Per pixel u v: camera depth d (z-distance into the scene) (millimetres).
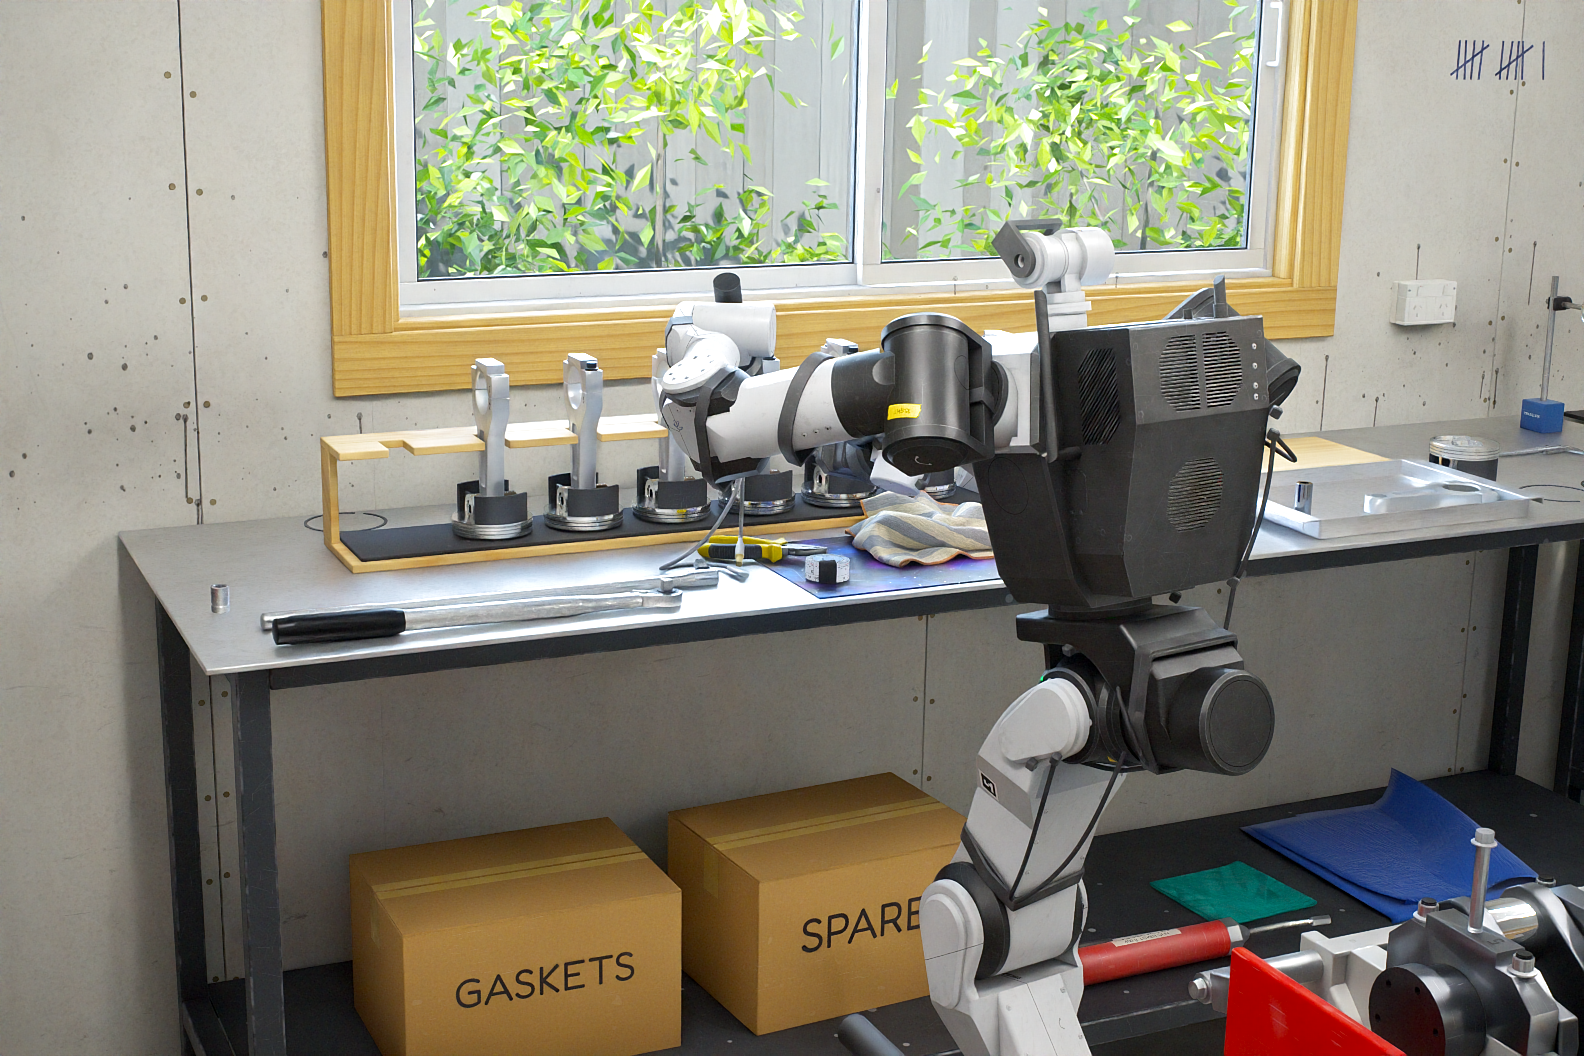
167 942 3291
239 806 2611
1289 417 3953
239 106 3061
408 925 2928
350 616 2609
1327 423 3993
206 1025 3157
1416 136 3932
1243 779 4099
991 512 2437
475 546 2995
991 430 2332
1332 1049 1615
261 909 2637
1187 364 2290
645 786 3572
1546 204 4096
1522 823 4010
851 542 3116
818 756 3697
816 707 3674
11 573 3073
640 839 3590
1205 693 2297
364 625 2612
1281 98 3840
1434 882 3704
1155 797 4020
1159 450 2281
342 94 3099
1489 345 4114
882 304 3553
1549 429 3997
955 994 2629
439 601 2736
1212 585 3965
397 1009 2961
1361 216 3920
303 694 3293
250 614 2721
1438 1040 1653
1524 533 3359
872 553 3011
